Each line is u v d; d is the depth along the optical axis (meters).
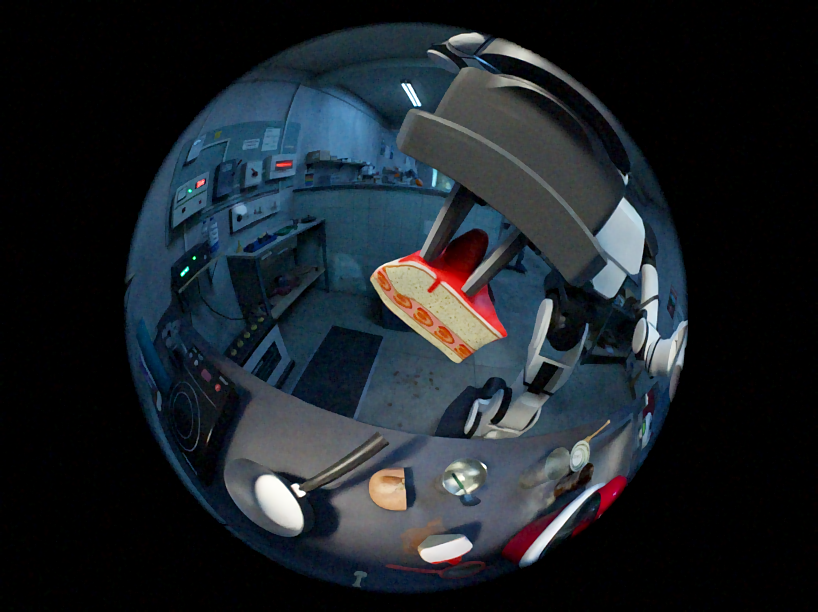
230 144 0.485
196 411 0.163
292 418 0.316
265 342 1.025
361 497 0.212
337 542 0.101
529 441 0.300
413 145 0.066
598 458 0.226
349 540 0.115
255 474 0.169
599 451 0.255
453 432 0.940
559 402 1.206
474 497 0.160
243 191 0.957
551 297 0.493
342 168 2.439
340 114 1.658
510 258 0.089
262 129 0.713
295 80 0.436
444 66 0.093
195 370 0.243
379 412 1.182
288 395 0.356
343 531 0.134
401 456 0.293
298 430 0.298
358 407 1.189
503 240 0.090
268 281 1.670
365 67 0.625
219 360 0.363
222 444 0.183
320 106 1.195
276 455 0.236
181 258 0.463
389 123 3.442
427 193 1.532
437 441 0.321
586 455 0.191
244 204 1.013
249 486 0.133
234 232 1.053
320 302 2.049
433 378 1.442
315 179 1.934
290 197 1.632
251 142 0.708
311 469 0.238
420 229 1.722
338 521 0.154
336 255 2.000
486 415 0.614
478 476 0.212
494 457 0.284
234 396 0.272
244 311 1.331
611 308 1.125
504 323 2.050
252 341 0.929
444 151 0.061
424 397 1.305
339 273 2.112
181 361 0.243
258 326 1.034
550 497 0.147
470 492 0.181
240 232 1.125
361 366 1.467
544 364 0.481
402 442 0.317
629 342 1.268
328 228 1.845
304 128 1.247
